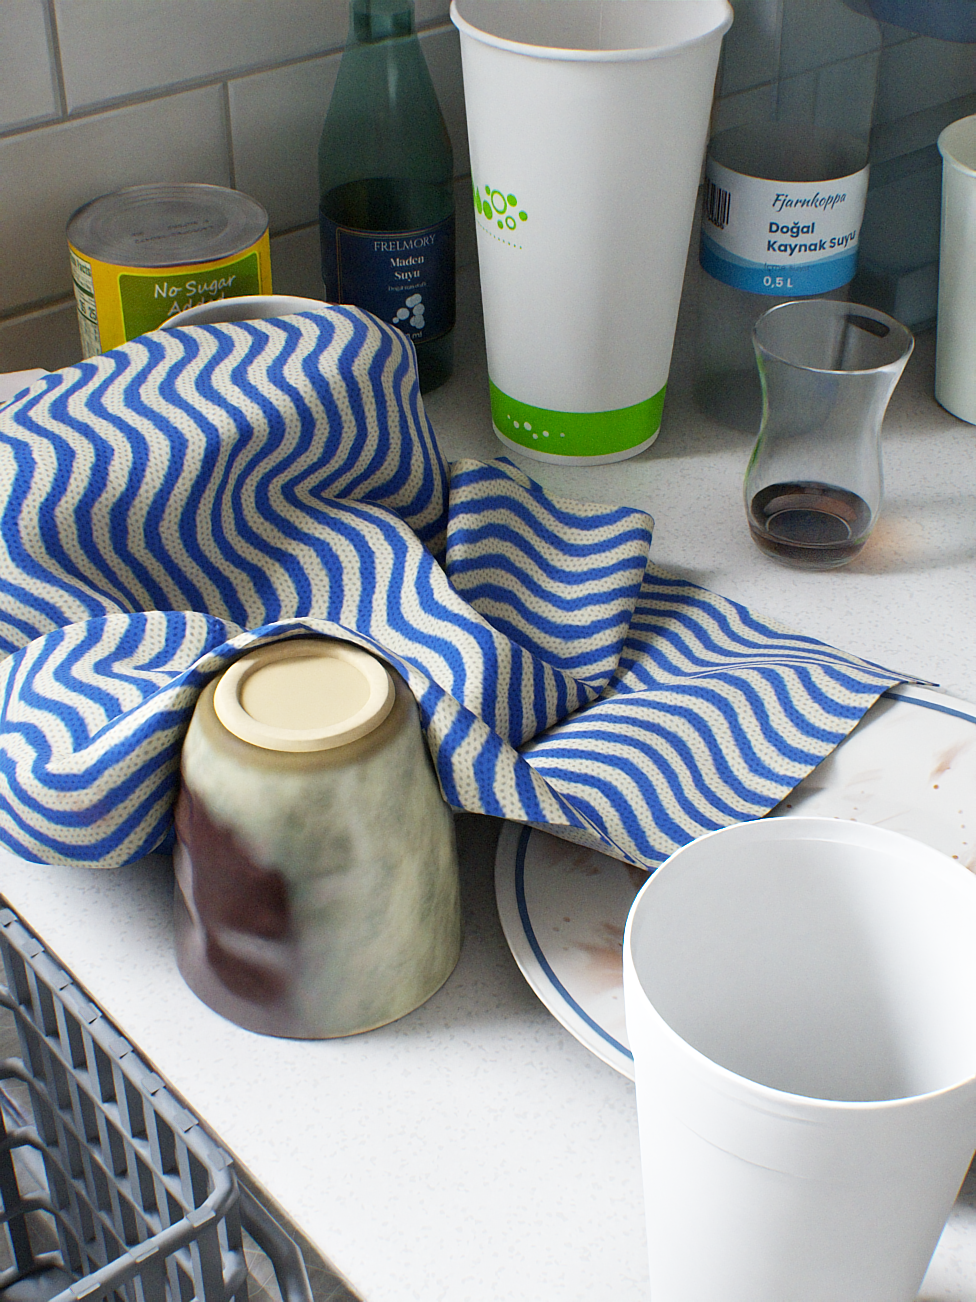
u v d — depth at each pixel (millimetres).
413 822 510
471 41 692
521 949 527
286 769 488
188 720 523
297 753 490
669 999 409
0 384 681
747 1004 426
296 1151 496
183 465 608
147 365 641
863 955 416
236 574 628
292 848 496
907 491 766
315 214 864
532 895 547
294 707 505
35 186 766
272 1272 462
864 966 417
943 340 805
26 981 387
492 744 515
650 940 392
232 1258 340
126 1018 533
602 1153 496
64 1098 394
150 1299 320
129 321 711
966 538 738
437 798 521
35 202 770
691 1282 398
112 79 767
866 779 605
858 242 770
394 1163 493
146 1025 531
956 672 667
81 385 635
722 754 605
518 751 616
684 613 693
